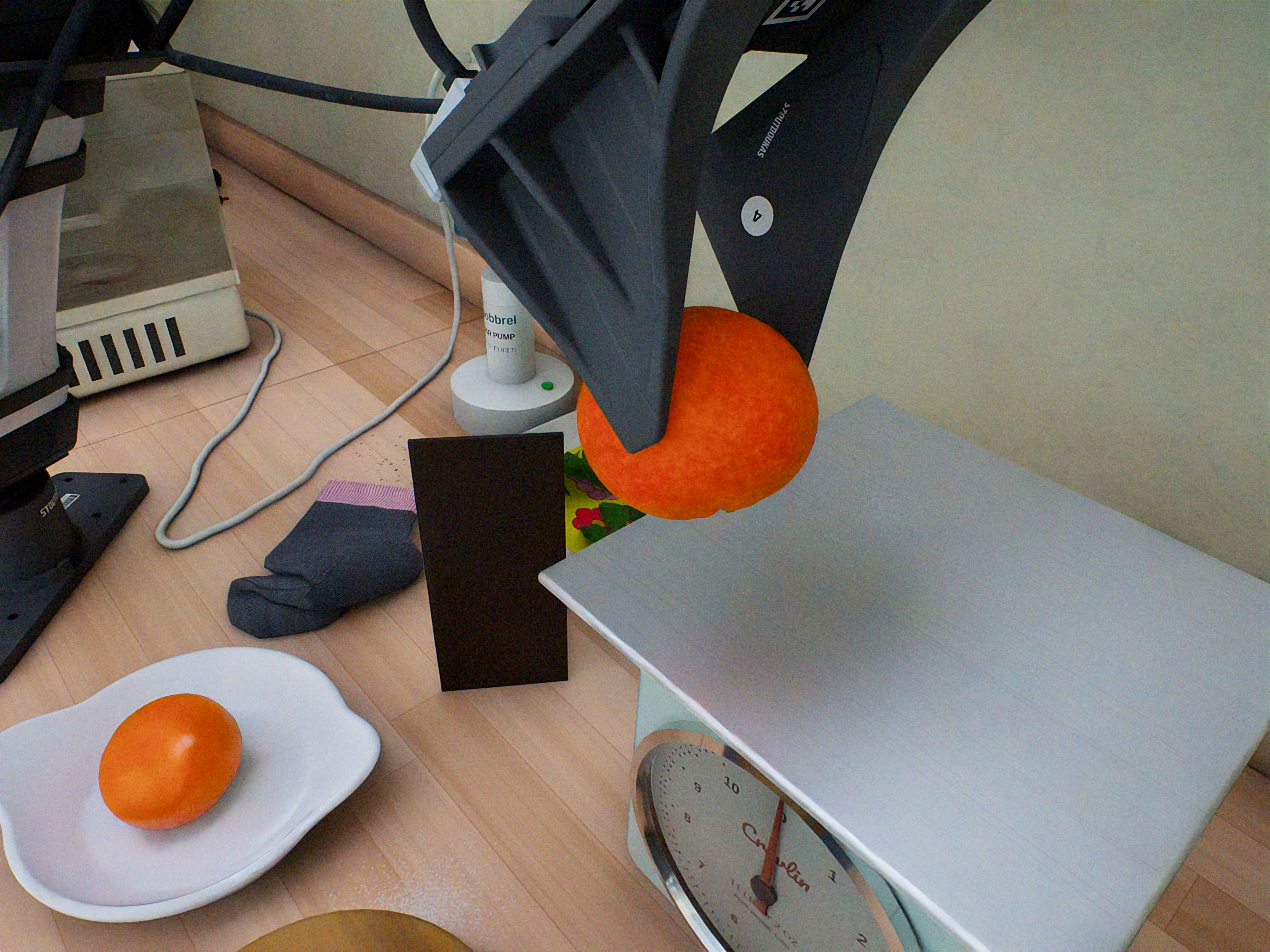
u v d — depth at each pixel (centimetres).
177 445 70.9
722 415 22.0
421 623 55.8
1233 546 46.6
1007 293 50.6
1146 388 46.8
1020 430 53.3
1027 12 44.3
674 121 16.9
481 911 41.0
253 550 60.9
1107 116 43.3
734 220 26.7
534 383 73.8
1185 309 44.0
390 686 51.6
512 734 49.1
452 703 50.7
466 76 27.5
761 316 26.9
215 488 66.5
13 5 32.5
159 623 55.1
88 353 72.7
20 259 40.7
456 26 80.3
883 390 59.8
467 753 48.0
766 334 23.4
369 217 104.3
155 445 70.8
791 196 25.3
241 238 107.0
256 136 121.4
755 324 23.6
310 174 112.2
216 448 70.7
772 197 25.7
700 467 22.4
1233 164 40.2
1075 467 51.5
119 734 42.3
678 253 19.1
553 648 50.6
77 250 69.1
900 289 55.8
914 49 22.2
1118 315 46.5
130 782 40.7
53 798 43.2
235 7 114.2
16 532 53.5
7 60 33.2
